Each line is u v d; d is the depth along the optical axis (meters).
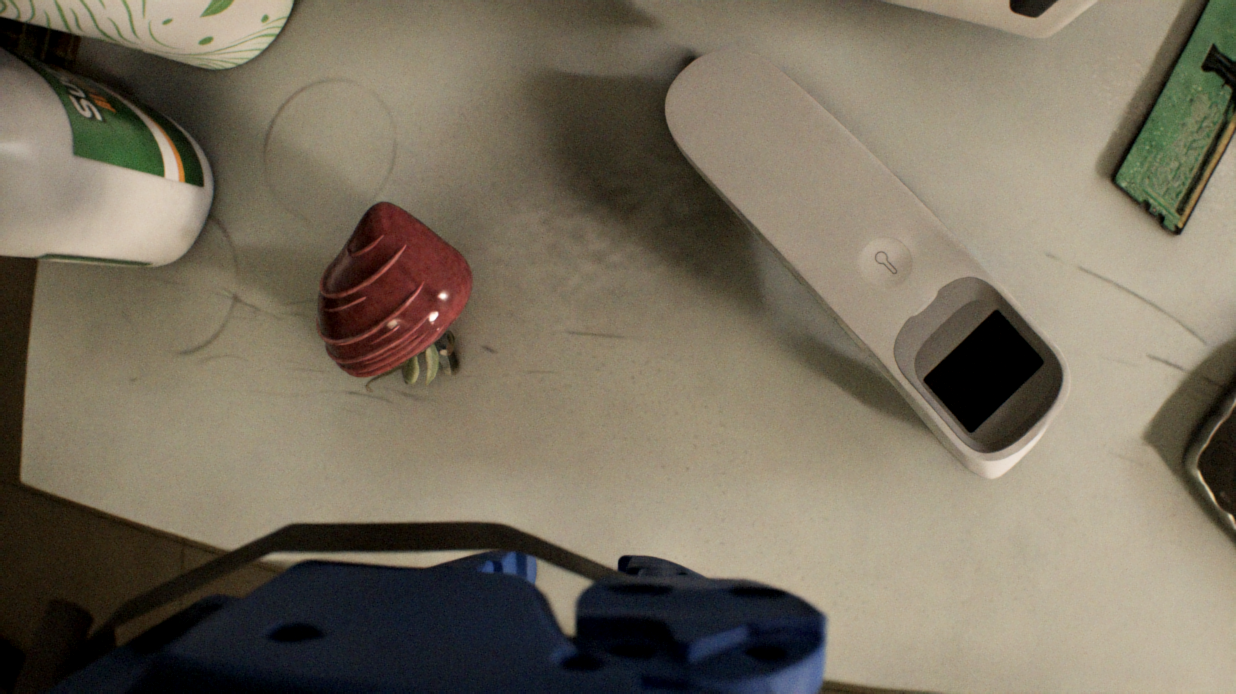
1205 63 0.218
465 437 0.244
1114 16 0.223
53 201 0.171
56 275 0.252
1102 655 0.233
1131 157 0.222
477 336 0.242
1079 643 0.234
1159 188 0.222
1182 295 0.226
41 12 0.154
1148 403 0.228
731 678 0.052
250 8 0.217
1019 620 0.235
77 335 0.252
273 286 0.246
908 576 0.237
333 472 0.248
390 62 0.240
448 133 0.239
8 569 1.245
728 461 0.239
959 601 0.236
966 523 0.235
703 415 0.239
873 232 0.199
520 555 0.136
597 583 0.069
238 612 0.055
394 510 0.247
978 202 0.230
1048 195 0.228
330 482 0.248
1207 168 0.220
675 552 0.241
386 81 0.240
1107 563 0.232
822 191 0.203
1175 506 0.229
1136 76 0.223
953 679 0.237
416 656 0.050
